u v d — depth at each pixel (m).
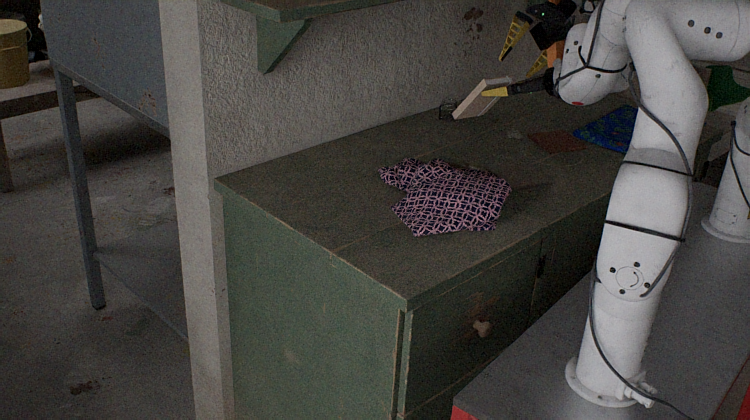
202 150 1.628
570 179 1.733
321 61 1.750
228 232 1.718
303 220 1.508
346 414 1.584
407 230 1.493
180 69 1.592
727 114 2.313
